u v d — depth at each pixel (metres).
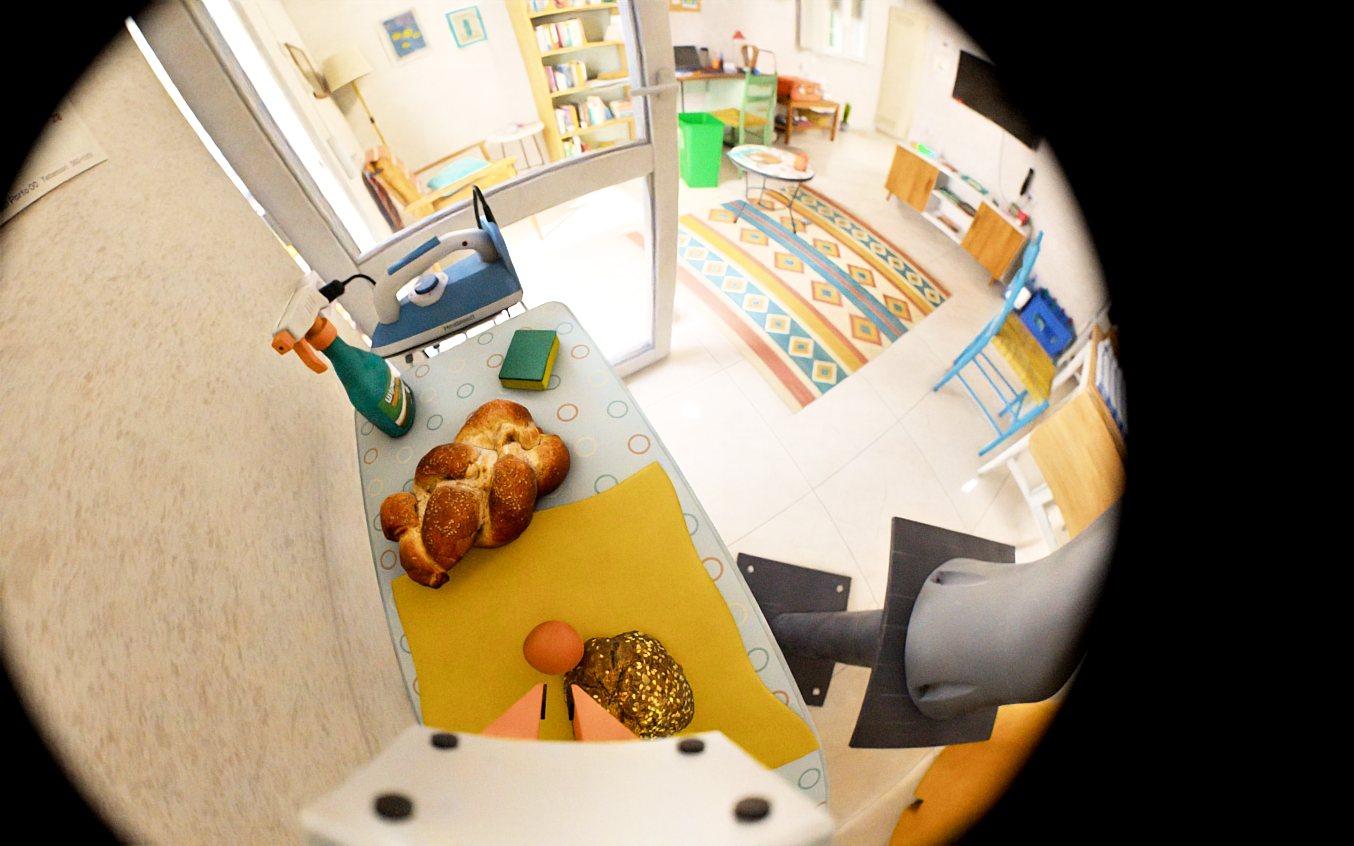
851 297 1.343
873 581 0.834
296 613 0.269
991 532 0.683
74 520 0.094
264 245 0.439
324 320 0.321
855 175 1.874
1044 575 0.099
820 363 1.239
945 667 0.190
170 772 0.074
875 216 1.591
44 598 0.054
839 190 1.791
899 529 0.338
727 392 1.296
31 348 0.071
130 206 0.161
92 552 0.101
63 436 0.097
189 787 0.078
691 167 1.884
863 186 1.782
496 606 0.330
